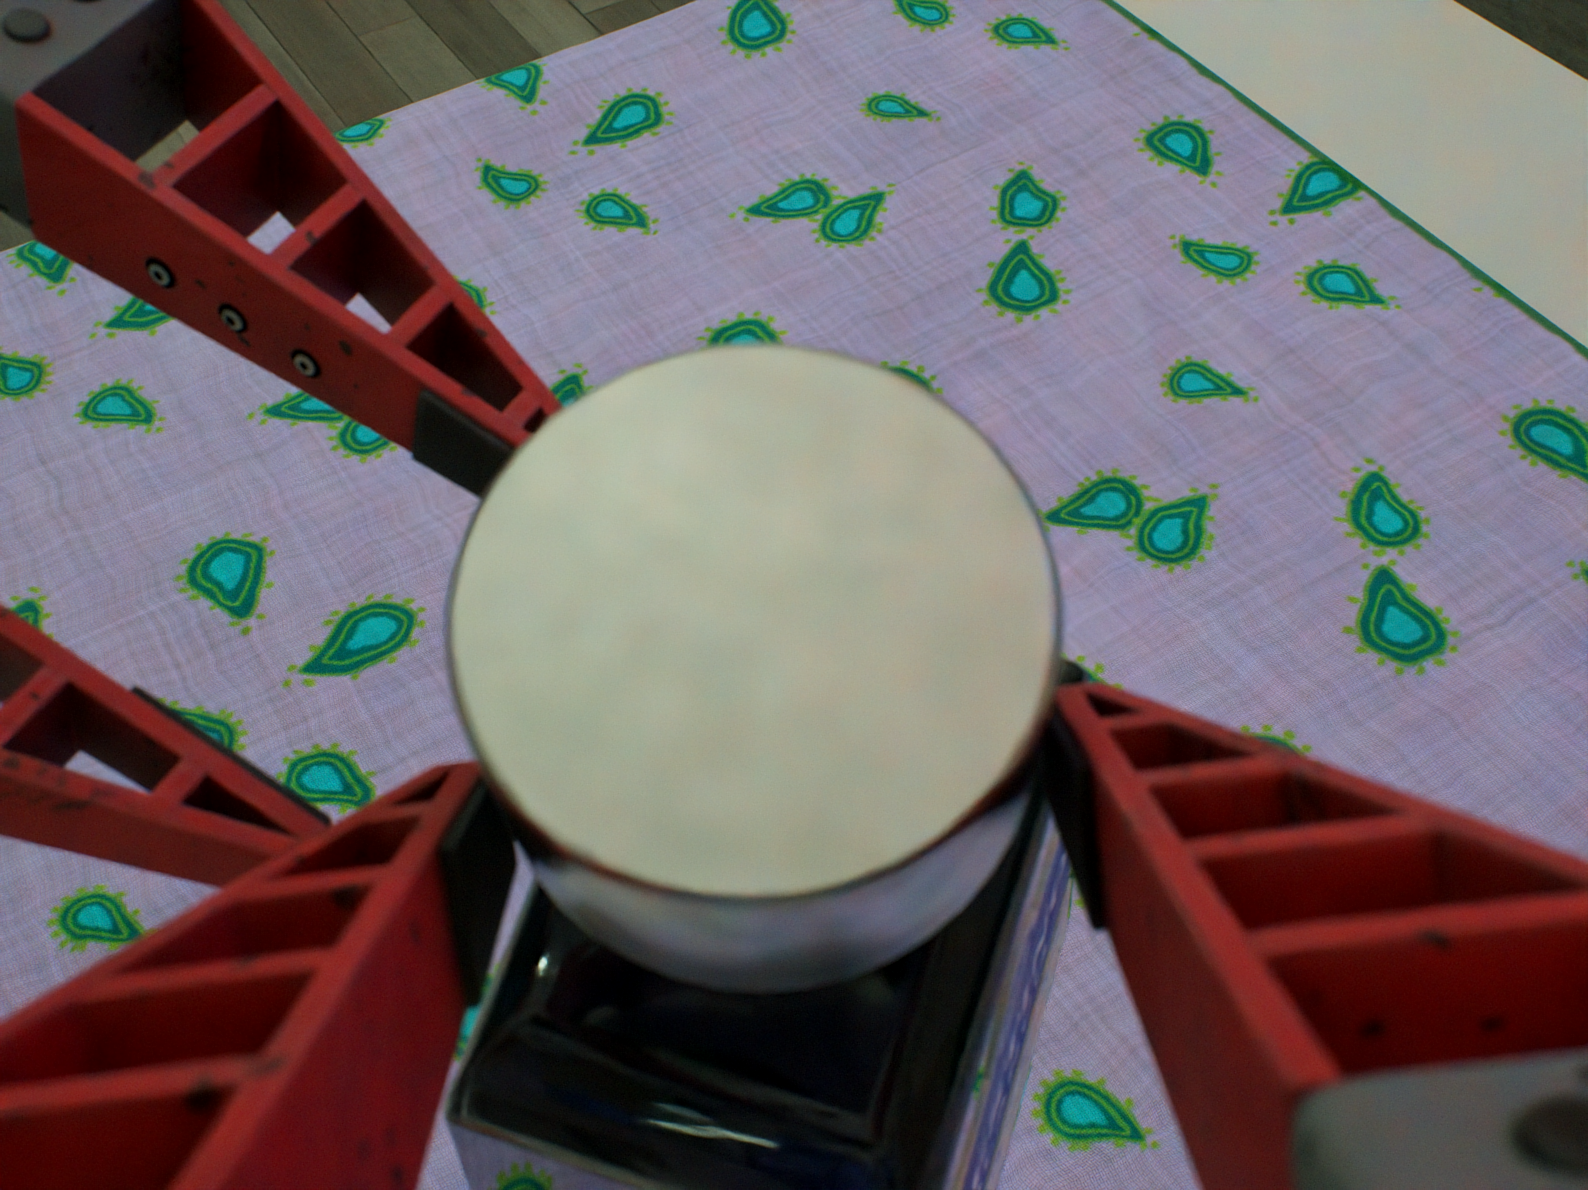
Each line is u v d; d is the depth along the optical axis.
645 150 0.750
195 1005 0.104
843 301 0.682
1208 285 0.677
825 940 0.123
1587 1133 0.068
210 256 0.194
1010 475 0.126
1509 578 0.577
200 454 0.646
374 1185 0.100
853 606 0.122
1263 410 0.632
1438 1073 0.074
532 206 0.729
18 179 0.201
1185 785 0.117
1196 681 0.557
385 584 0.601
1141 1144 0.463
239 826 0.162
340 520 0.621
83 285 0.705
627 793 0.117
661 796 0.117
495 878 0.136
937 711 0.119
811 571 0.124
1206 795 0.117
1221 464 0.616
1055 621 0.122
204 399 0.665
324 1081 0.093
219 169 0.200
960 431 0.128
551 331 0.679
